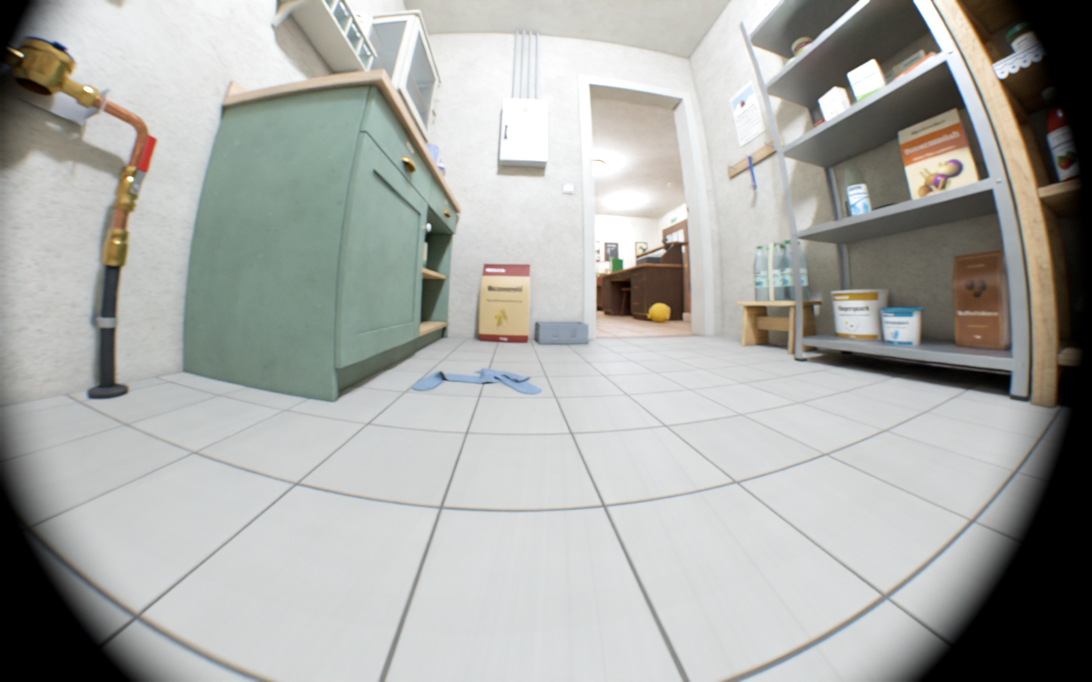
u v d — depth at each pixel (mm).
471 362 1061
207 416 356
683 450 396
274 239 570
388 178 770
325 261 572
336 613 129
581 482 334
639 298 3581
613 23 1860
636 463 373
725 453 368
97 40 232
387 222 801
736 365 934
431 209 1257
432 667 106
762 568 160
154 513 145
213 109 564
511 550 218
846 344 700
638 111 2979
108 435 208
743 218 1657
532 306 1799
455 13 1807
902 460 227
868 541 143
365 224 657
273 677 73
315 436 388
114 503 129
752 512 232
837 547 152
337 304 568
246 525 183
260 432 358
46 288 219
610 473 352
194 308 537
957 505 124
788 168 1264
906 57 563
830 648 78
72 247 266
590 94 2117
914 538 121
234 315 544
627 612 148
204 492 199
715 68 1777
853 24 572
